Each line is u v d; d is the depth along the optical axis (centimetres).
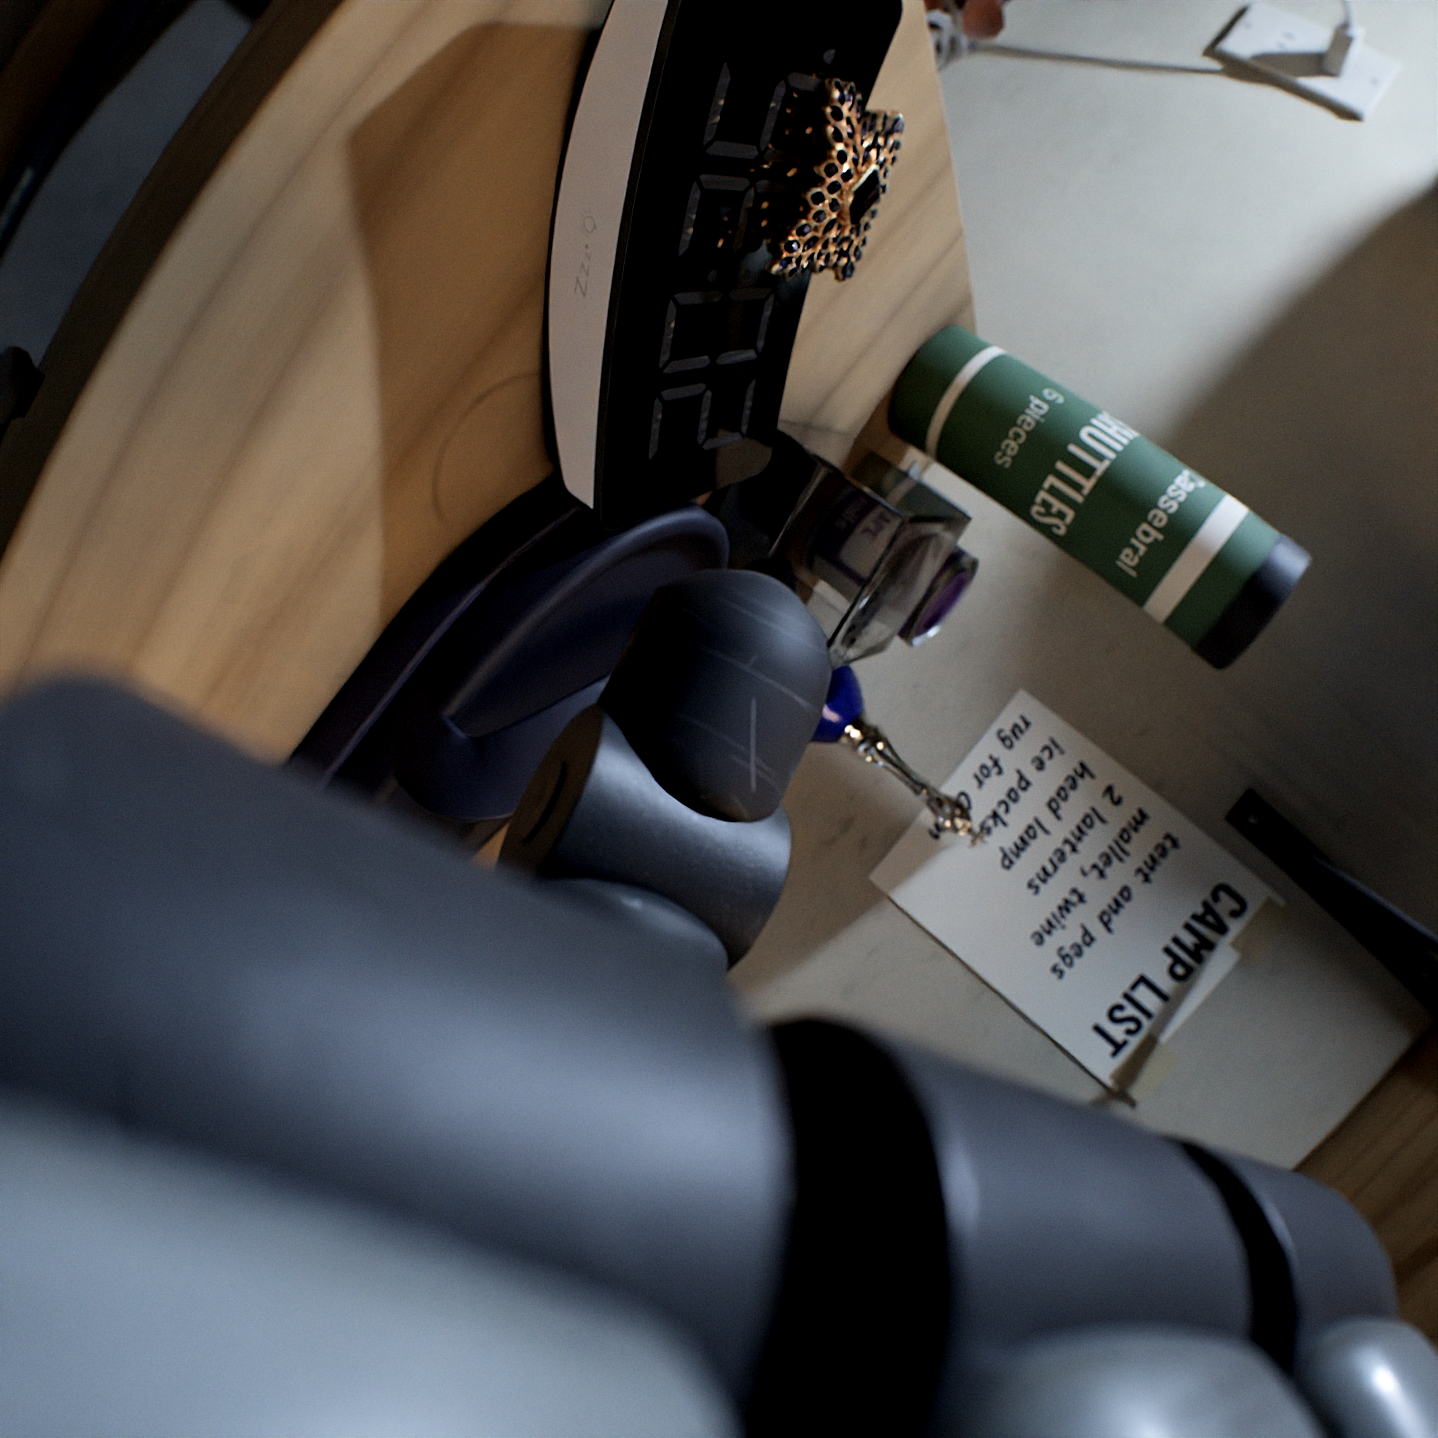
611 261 17.1
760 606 8.5
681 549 27.0
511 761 22.6
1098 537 32.9
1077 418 32.5
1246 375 39.9
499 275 17.9
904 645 47.6
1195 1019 38.8
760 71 14.9
